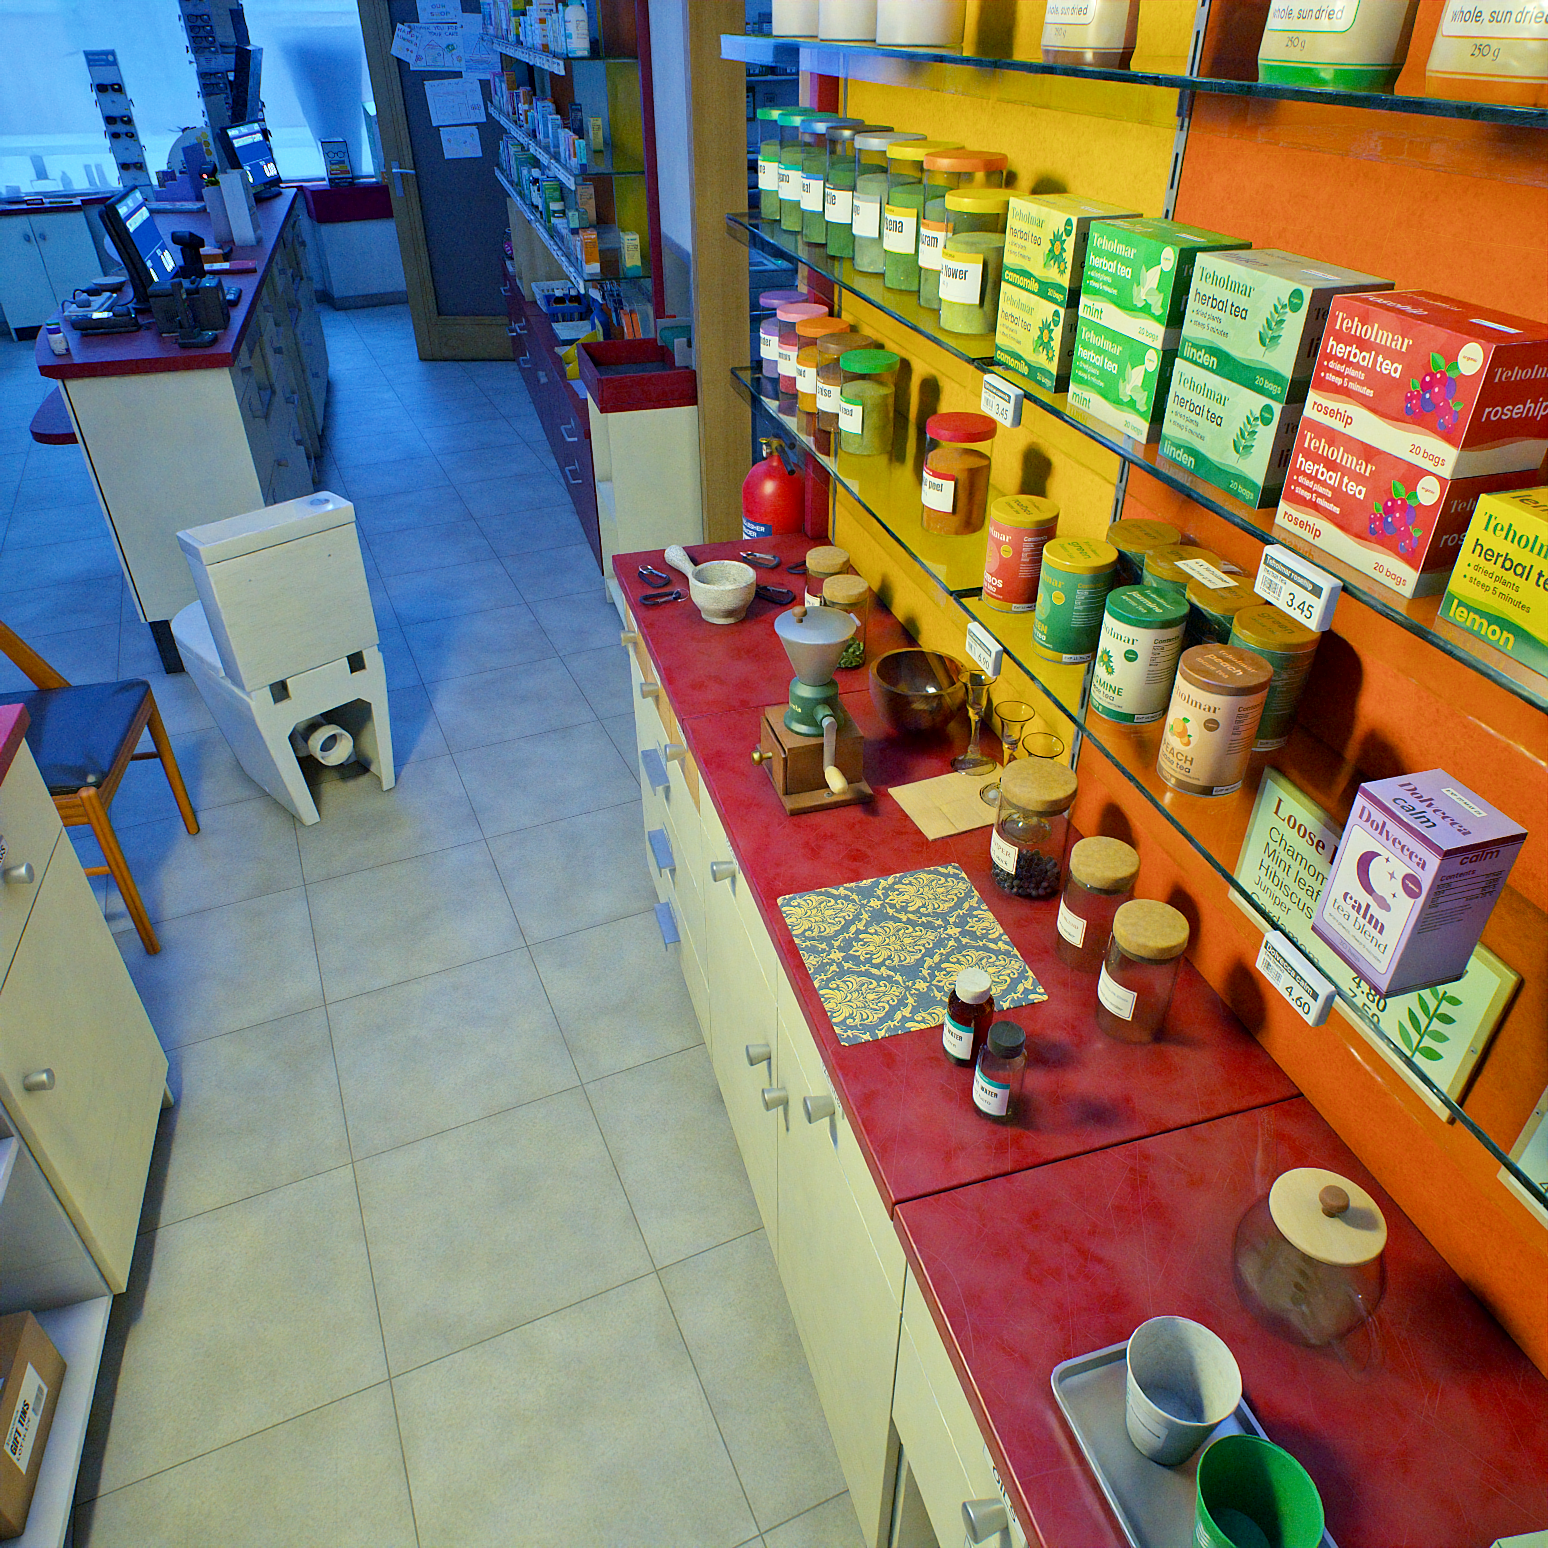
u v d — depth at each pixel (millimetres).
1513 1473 861
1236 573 1127
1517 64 574
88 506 4974
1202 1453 870
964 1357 935
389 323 7788
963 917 1382
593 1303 1924
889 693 1658
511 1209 2074
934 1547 1478
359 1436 1747
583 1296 1934
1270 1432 886
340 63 7643
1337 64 688
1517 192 778
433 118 6255
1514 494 633
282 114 7629
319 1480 1695
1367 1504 843
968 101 1493
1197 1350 868
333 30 7536
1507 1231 932
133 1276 1967
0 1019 1565
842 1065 1192
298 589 2761
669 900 2438
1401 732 955
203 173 5510
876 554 2101
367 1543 1625
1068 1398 905
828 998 1270
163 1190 2109
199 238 3953
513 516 4864
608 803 3123
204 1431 1753
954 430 1368
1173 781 974
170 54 7199
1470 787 896
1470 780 895
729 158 2998
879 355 1658
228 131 5481
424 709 3540
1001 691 1685
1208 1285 987
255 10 7292
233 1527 1643
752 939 1616
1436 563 685
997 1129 1124
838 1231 1387
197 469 3401
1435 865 709
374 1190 2108
